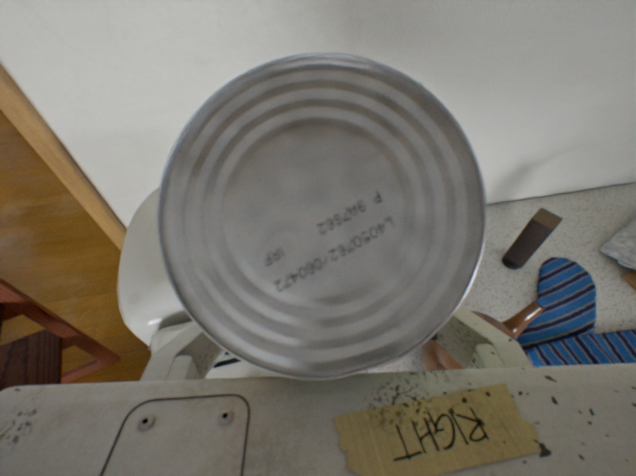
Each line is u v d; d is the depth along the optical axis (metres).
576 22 0.386
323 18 0.338
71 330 1.069
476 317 0.113
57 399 0.085
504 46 0.394
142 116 0.385
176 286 0.076
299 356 0.073
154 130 0.401
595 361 0.433
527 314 0.402
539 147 0.536
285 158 0.077
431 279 0.072
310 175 0.076
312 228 0.075
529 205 0.624
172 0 0.305
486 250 0.562
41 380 0.982
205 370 0.120
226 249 0.076
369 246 0.073
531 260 0.547
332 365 0.072
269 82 0.079
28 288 1.539
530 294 0.508
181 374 0.098
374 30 0.356
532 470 0.067
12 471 0.072
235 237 0.076
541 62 0.419
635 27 0.404
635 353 0.443
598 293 0.506
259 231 0.076
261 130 0.078
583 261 0.543
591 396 0.079
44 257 1.650
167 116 0.390
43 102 0.355
